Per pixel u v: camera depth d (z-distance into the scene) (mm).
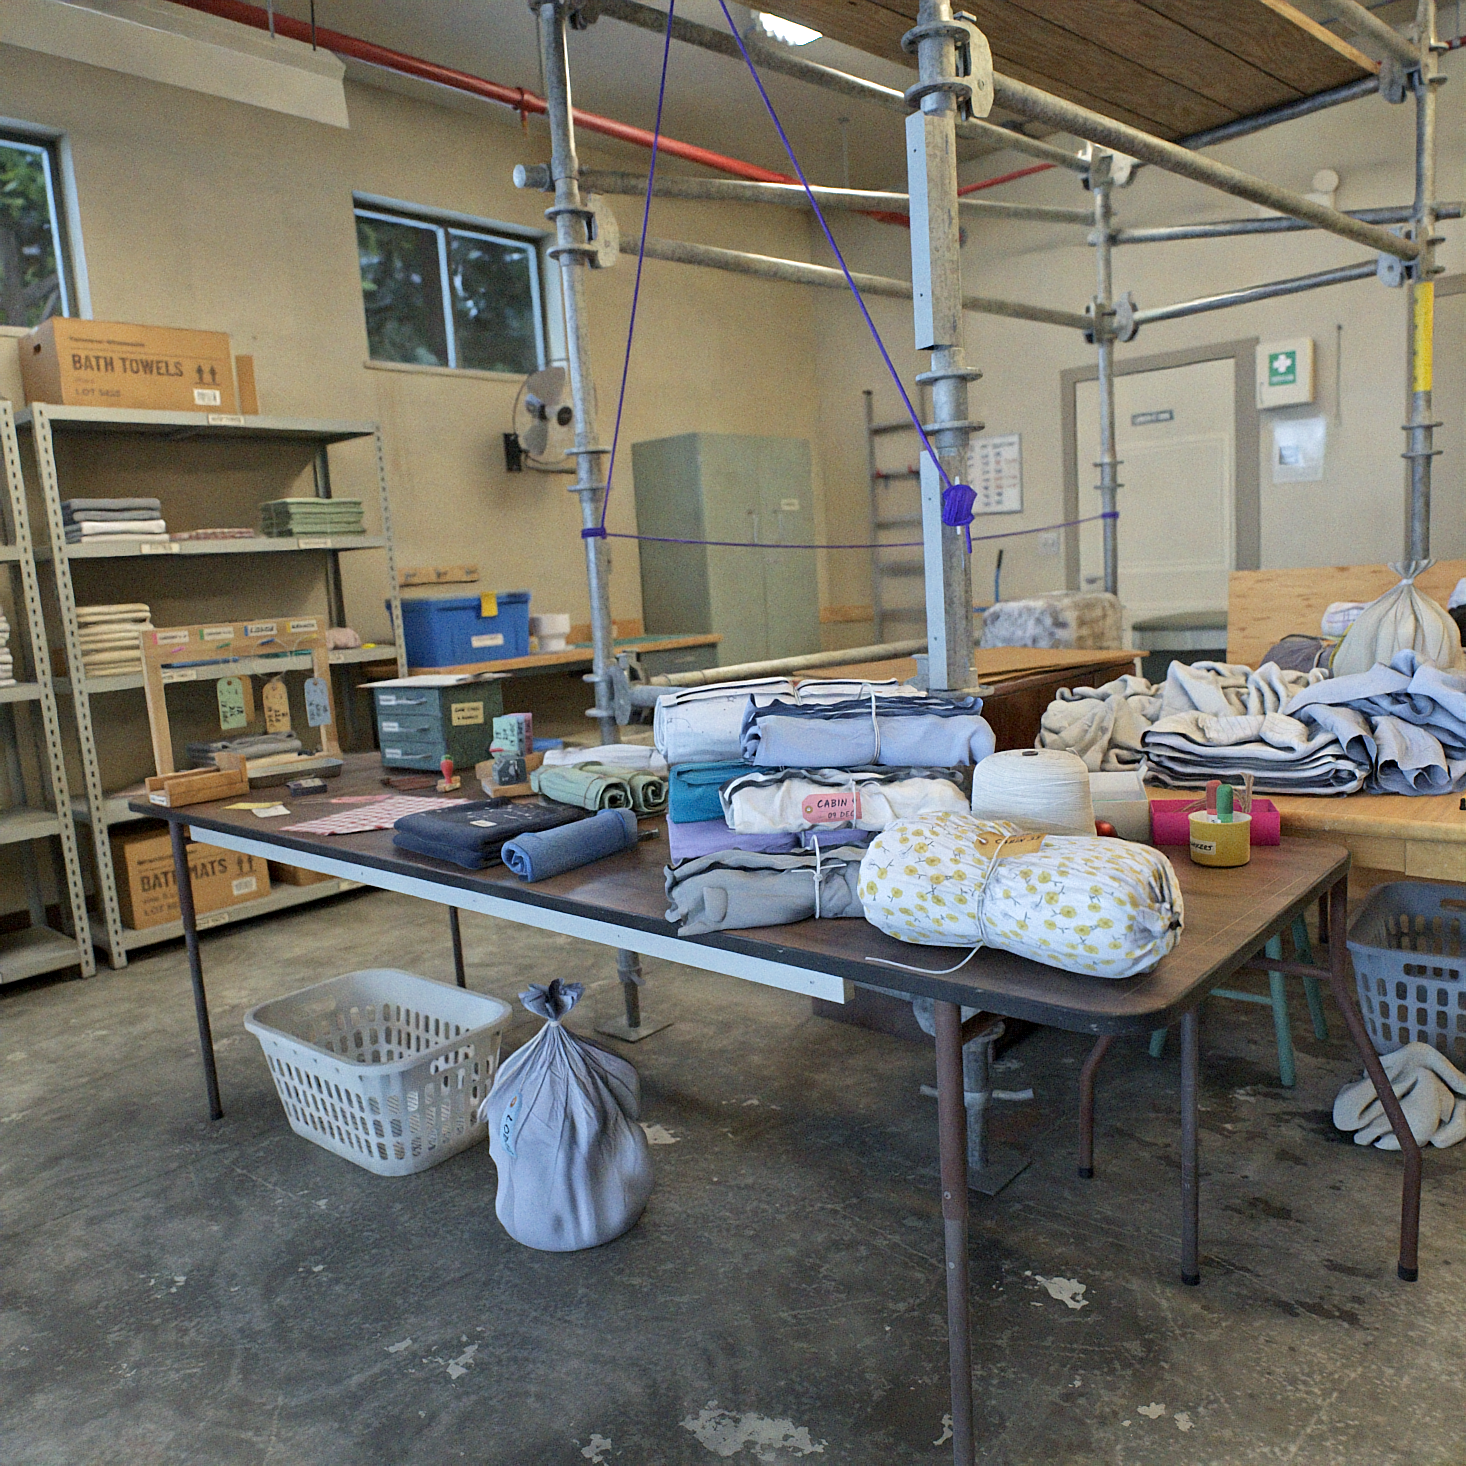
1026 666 2789
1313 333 5273
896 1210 2097
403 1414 1657
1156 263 5692
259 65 3005
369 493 4921
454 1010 2622
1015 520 6408
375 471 4937
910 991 1224
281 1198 2280
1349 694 1888
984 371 6398
